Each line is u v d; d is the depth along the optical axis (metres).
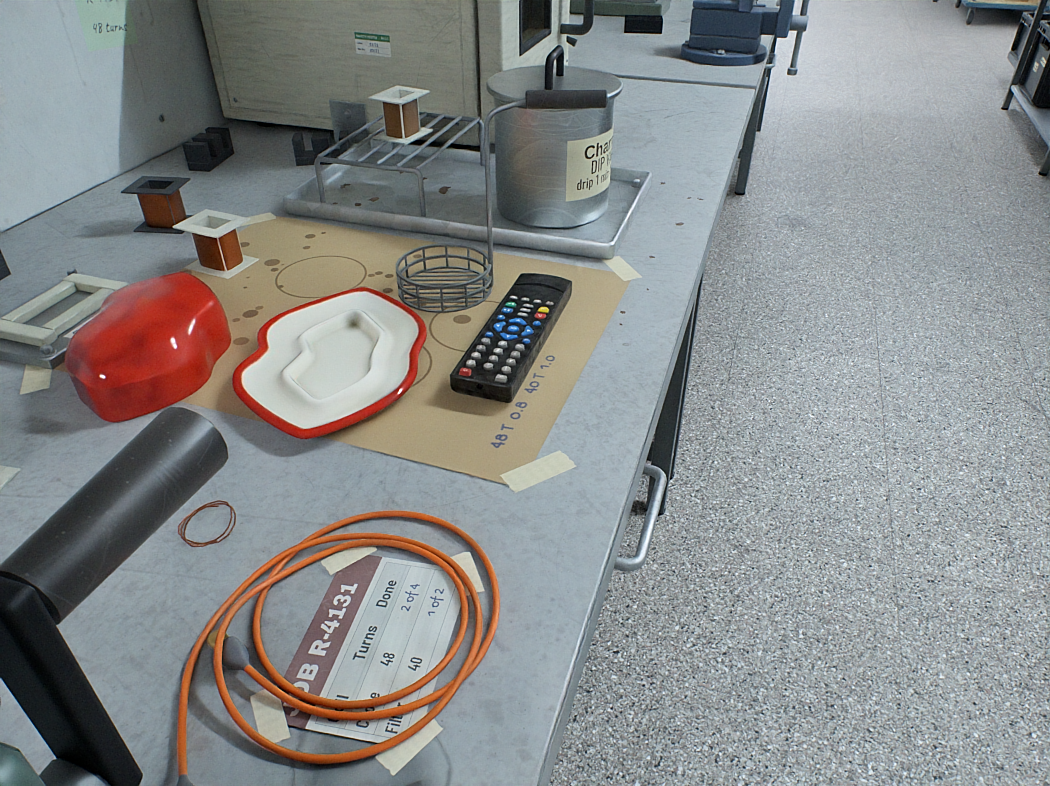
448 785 0.334
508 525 0.458
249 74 0.989
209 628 0.395
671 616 1.490
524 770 0.340
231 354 0.604
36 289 0.690
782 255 2.736
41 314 0.635
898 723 1.313
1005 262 2.693
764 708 1.335
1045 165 3.332
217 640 0.375
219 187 0.883
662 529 1.674
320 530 0.449
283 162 0.948
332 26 0.918
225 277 0.704
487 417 0.540
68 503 0.212
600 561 0.436
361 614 0.405
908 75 4.692
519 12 0.904
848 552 1.621
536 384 0.572
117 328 0.544
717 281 2.580
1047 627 1.470
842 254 2.742
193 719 0.359
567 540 0.449
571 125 0.722
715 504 1.735
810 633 1.459
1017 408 2.021
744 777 1.239
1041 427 1.957
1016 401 2.045
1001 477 1.807
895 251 2.762
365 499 0.476
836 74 4.710
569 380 0.576
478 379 0.542
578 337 0.624
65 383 0.574
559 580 0.425
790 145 3.671
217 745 0.349
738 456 1.867
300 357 0.577
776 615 1.492
